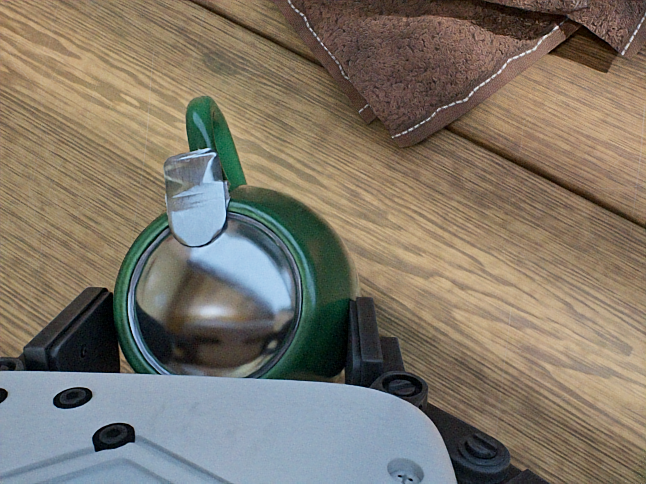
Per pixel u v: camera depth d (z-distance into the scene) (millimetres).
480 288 221
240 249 153
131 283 160
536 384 213
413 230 228
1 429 87
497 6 218
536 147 228
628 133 225
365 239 229
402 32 221
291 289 154
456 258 224
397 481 81
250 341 149
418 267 225
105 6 260
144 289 156
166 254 156
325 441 87
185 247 155
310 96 242
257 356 150
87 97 254
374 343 142
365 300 166
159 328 152
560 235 221
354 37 226
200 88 248
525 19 220
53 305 239
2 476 78
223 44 251
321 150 238
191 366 151
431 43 219
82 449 83
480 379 216
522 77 234
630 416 208
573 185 225
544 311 217
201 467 80
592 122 228
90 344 155
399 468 86
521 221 224
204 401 95
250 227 158
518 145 229
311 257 157
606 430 208
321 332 156
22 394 96
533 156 228
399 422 94
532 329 217
